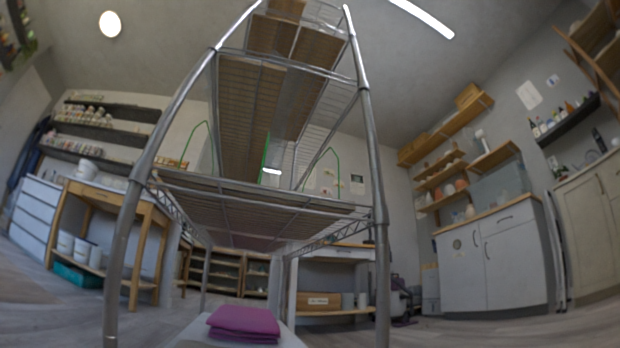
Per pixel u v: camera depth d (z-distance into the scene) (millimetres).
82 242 903
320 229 557
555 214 952
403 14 1355
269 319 649
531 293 770
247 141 832
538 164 1168
